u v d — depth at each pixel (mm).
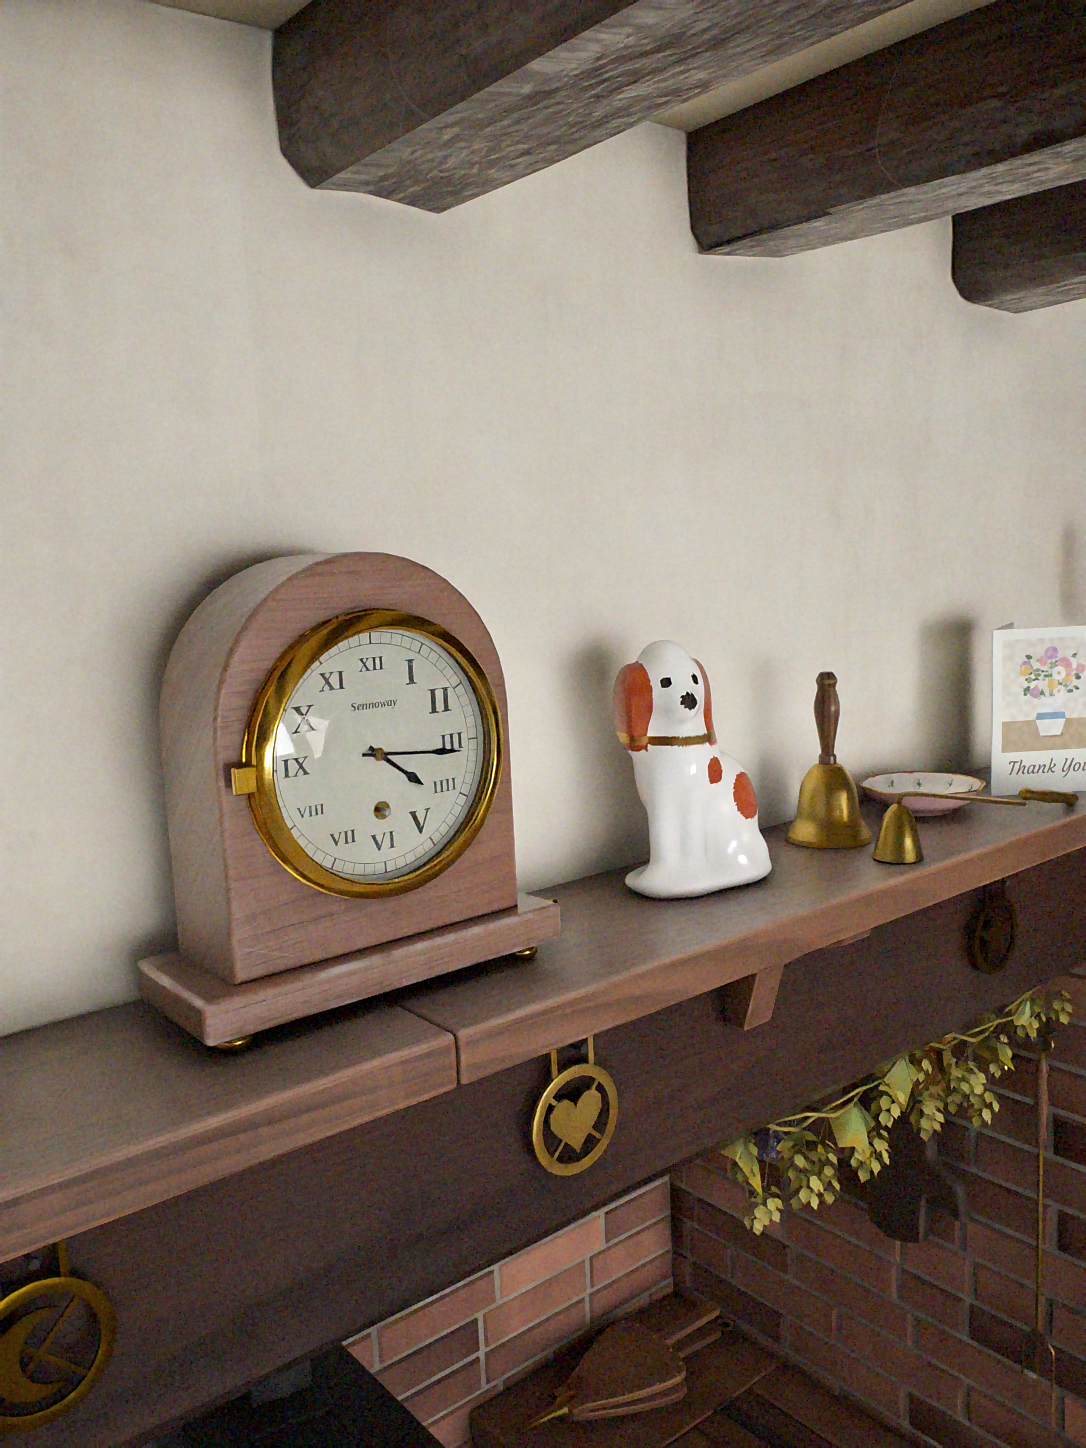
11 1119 526
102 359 629
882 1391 1856
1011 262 1053
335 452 719
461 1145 788
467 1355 1924
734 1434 1854
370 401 731
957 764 1175
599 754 874
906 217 831
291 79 657
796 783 1020
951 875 872
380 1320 779
